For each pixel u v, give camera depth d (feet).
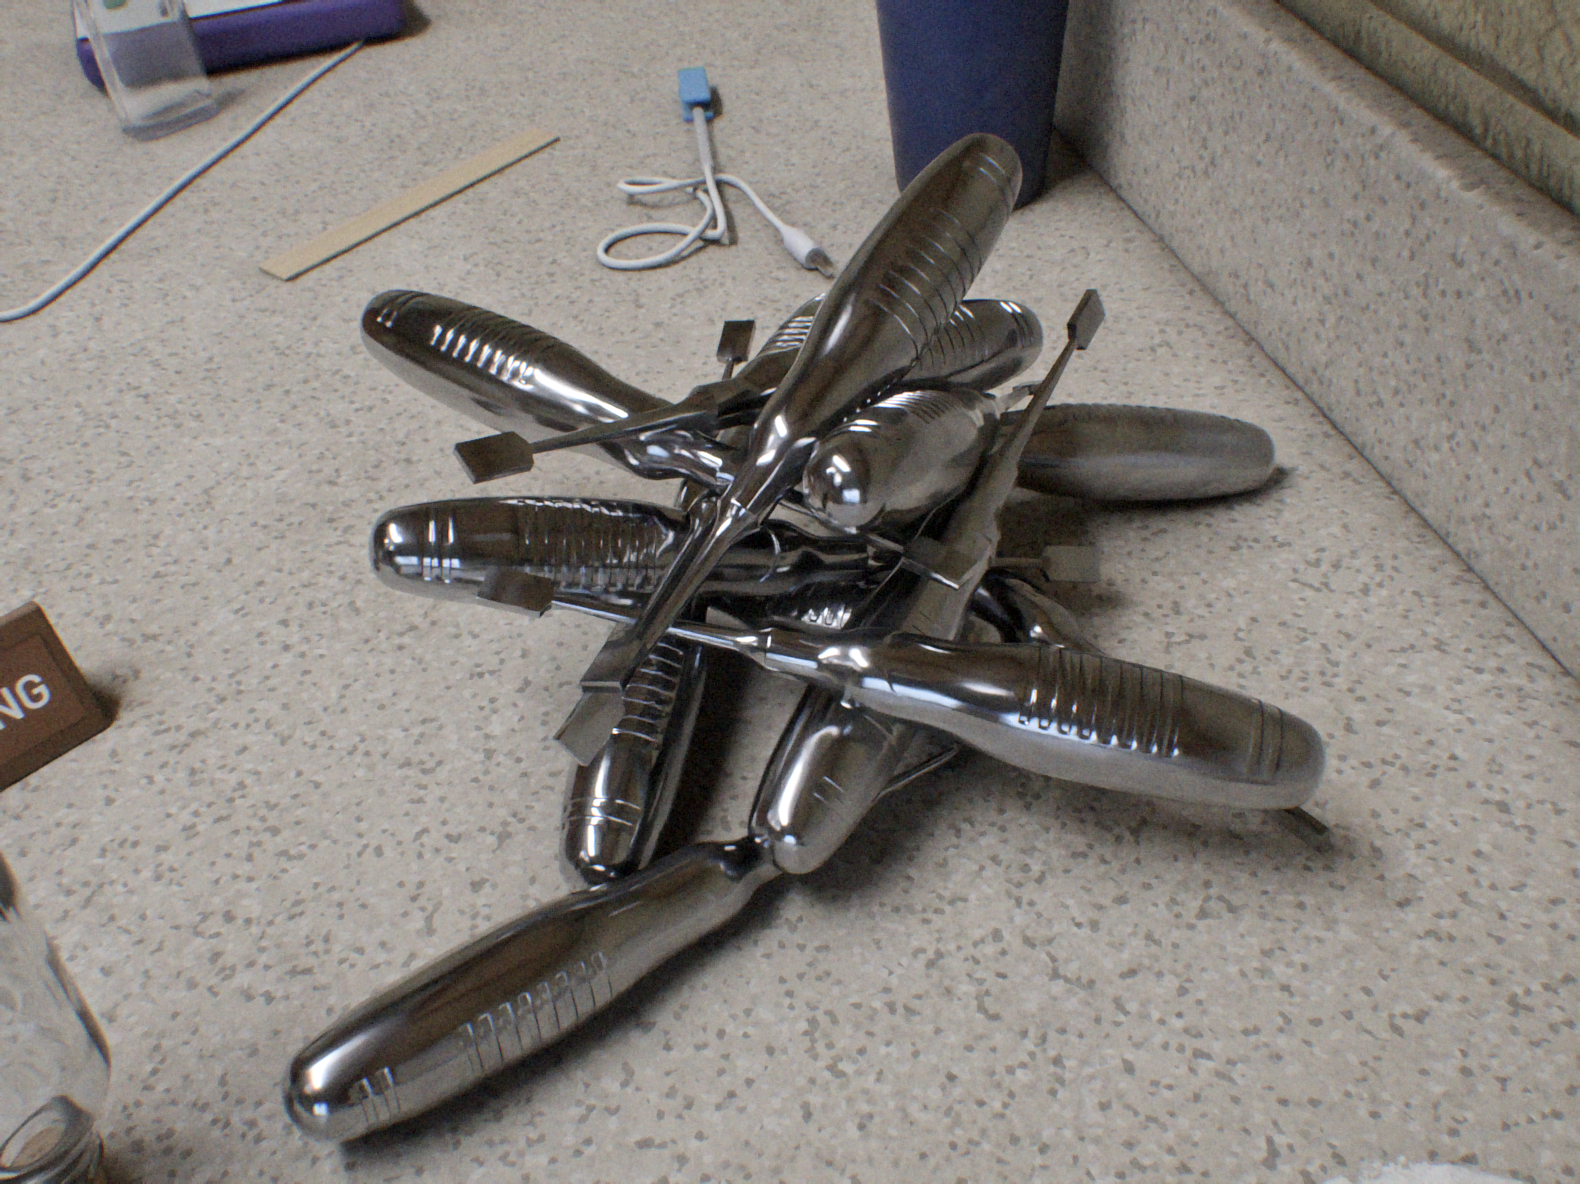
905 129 2.049
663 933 1.176
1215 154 1.806
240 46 2.606
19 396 1.921
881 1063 1.146
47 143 2.473
